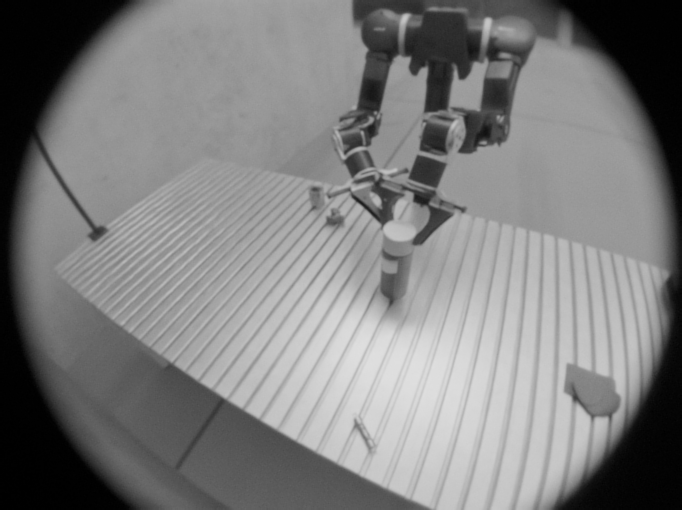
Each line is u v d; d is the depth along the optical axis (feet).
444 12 1.870
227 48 5.672
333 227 2.735
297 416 1.589
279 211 2.965
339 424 1.548
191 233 2.802
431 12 1.902
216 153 6.319
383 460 1.407
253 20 6.011
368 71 2.319
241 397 1.676
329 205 3.054
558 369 1.656
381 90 2.399
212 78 5.603
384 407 1.598
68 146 3.628
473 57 2.050
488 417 1.511
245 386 1.723
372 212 1.933
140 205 3.244
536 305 1.995
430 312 2.020
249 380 1.750
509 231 2.556
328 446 1.471
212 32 5.212
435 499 1.288
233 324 2.043
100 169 4.187
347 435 1.505
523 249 2.389
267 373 1.805
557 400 1.527
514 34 1.822
